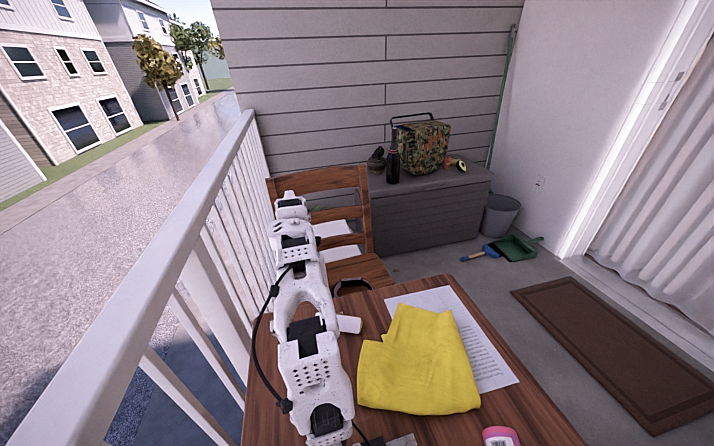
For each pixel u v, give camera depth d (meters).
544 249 1.872
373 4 1.512
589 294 1.502
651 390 1.076
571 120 1.552
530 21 1.690
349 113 1.804
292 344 0.221
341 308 0.621
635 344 1.244
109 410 0.245
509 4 1.691
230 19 1.392
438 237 1.880
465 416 0.428
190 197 0.580
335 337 0.225
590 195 1.527
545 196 1.809
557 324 1.347
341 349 0.534
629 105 1.276
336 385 0.240
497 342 0.534
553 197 1.752
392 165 1.525
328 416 0.281
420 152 1.576
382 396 0.438
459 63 1.810
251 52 1.490
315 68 1.610
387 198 1.586
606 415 1.017
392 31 1.608
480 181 1.695
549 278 1.634
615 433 0.969
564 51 1.522
